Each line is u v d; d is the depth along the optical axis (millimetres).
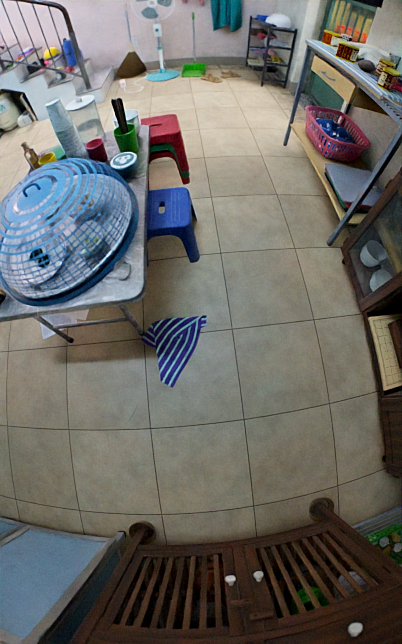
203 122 1634
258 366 1077
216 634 277
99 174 805
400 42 539
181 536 847
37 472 913
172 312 1152
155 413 1018
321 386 1045
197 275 1208
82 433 984
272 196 1370
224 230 1289
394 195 704
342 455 946
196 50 1927
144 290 697
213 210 1332
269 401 1031
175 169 1445
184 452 968
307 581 453
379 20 547
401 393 837
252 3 1327
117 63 1934
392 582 296
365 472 913
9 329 1129
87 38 1510
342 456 945
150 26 1548
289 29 1312
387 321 1015
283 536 682
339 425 989
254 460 955
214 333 1122
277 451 965
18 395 1025
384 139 1010
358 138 1229
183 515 880
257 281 1198
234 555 612
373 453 939
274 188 1392
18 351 1093
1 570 380
